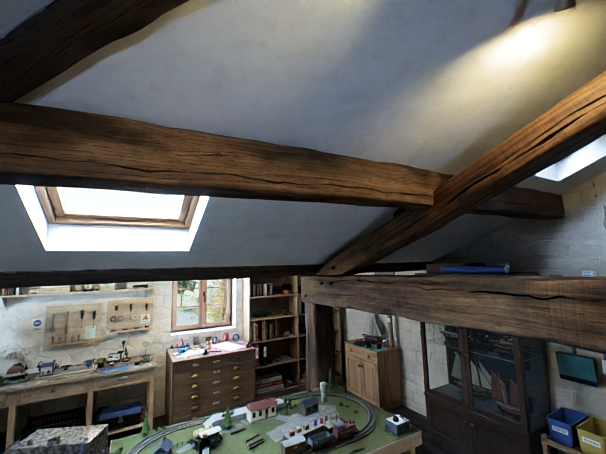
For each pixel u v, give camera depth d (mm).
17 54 775
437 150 1689
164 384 4066
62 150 959
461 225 2850
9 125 904
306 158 1407
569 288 1204
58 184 1023
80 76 942
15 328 3425
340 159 1509
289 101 1188
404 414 3867
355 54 1068
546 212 2487
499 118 1551
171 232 2110
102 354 3780
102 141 1015
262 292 4637
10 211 1415
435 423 3163
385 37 1035
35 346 3489
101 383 3282
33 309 3514
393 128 1453
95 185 1057
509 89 1380
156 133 1101
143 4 747
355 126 1387
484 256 3243
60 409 3530
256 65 1028
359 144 1505
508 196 2230
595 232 2469
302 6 895
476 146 1734
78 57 831
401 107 1341
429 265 3387
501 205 2168
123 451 1895
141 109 1086
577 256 2562
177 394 3493
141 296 4061
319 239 2452
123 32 799
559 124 1285
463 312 1587
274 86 1115
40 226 1644
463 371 2920
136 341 3972
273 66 1044
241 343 4241
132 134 1061
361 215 2220
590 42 1237
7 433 2889
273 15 901
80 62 906
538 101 1496
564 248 2641
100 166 1003
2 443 3002
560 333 1223
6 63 789
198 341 4238
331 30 976
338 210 2077
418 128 1490
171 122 1162
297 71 1080
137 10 756
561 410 2527
